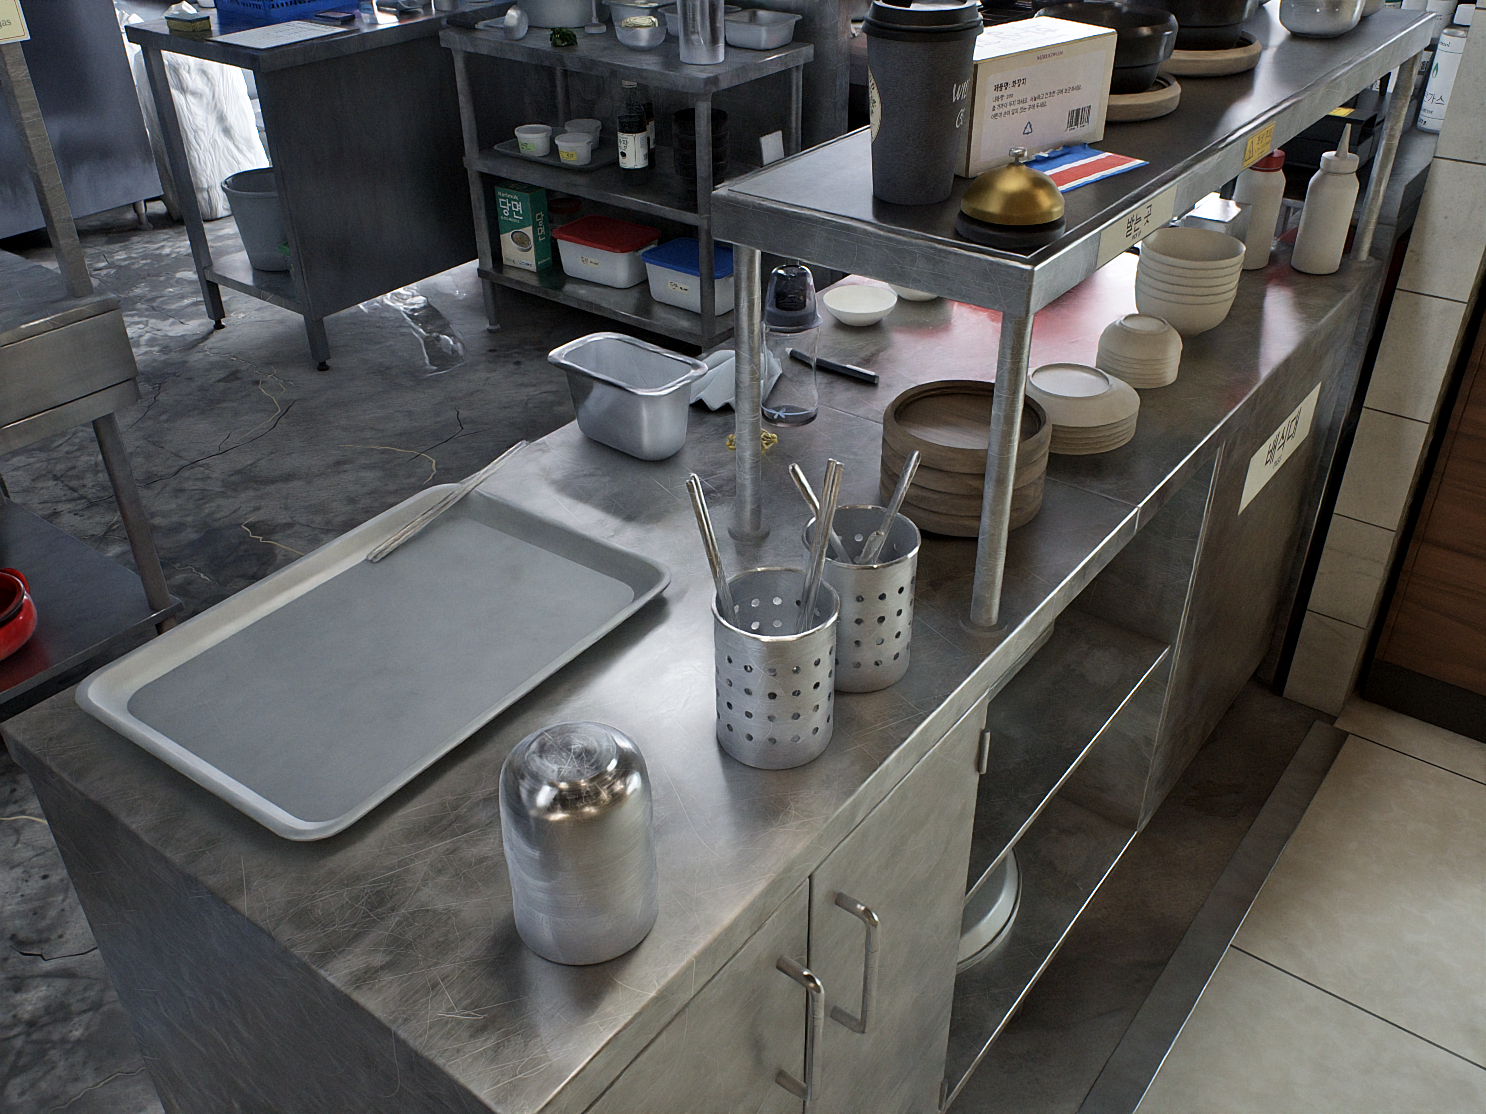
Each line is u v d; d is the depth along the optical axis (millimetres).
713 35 3057
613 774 822
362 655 1154
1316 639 2340
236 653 1158
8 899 2044
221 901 926
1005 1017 1677
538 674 1099
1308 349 1758
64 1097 1751
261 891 928
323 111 3385
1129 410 1469
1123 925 1981
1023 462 1275
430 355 3763
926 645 1165
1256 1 1459
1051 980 1896
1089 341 1722
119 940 1166
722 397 1560
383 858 953
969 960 1733
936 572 1264
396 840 968
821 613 1036
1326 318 1786
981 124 1143
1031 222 1001
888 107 1063
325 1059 952
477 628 1187
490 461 3227
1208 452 1518
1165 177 1169
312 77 3328
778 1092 1088
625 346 1489
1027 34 1194
